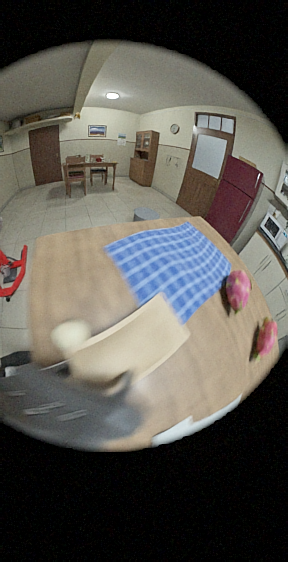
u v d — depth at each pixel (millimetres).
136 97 1217
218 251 289
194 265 250
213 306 169
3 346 511
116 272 237
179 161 2065
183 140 1644
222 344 101
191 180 1968
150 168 2997
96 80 616
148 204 2415
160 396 62
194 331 141
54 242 289
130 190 3000
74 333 119
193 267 245
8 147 1923
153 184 3331
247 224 979
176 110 1222
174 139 1859
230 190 853
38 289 197
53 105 1430
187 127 1325
